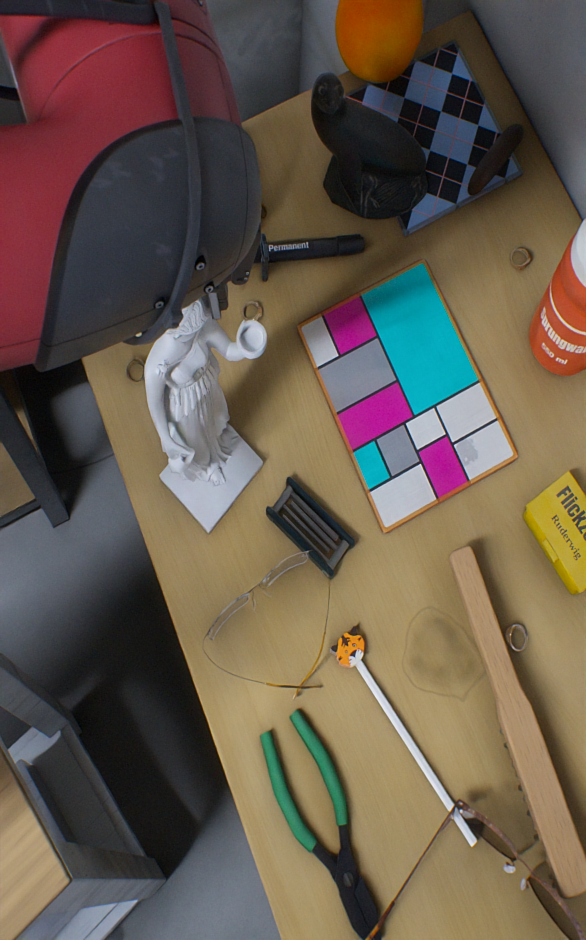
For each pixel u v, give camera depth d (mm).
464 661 899
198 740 1735
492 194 1048
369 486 944
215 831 1690
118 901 1278
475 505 944
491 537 934
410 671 895
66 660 1775
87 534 1846
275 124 1071
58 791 1563
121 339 355
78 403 1925
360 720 882
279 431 964
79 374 1943
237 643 901
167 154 324
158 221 324
